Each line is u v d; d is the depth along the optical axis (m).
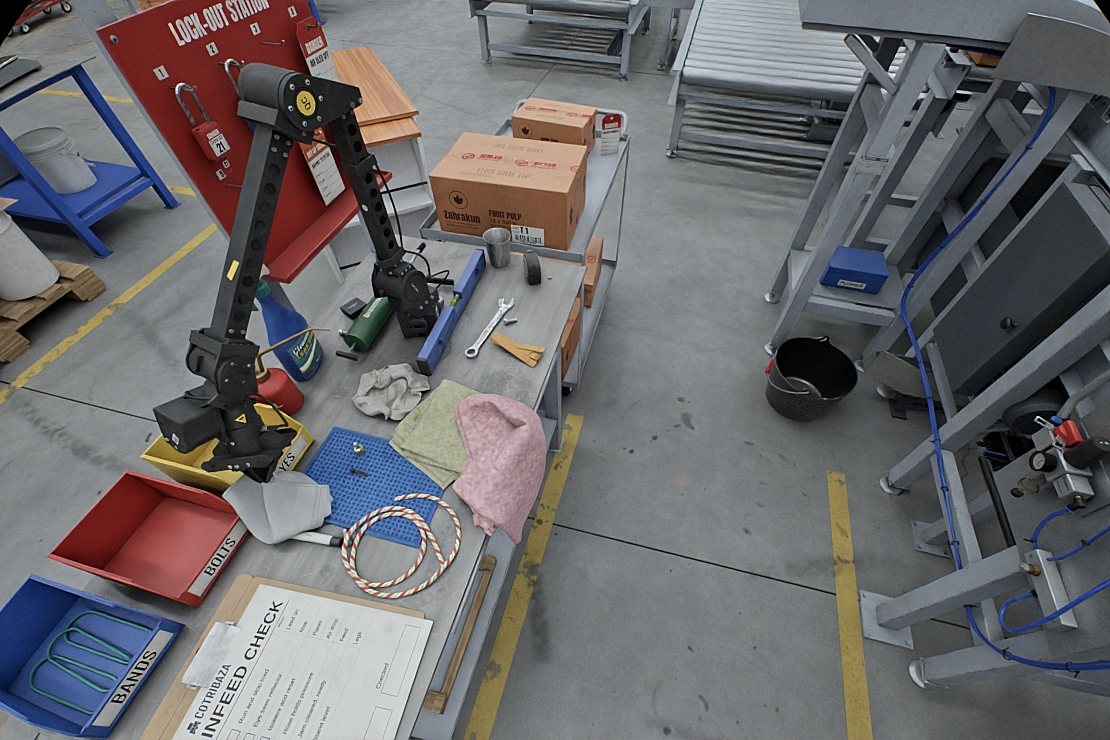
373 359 1.060
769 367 1.998
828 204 3.046
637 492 1.790
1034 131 1.349
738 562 1.631
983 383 1.436
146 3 4.499
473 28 5.156
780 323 2.092
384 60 4.528
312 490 0.847
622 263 2.635
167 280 2.509
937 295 1.894
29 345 2.214
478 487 0.832
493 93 4.068
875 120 1.491
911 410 2.038
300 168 0.951
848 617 1.524
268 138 0.633
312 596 0.748
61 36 4.959
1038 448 0.983
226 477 0.870
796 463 1.872
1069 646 0.880
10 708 0.571
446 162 1.370
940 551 1.652
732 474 1.840
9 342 2.126
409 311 1.037
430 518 0.831
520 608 1.533
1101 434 0.907
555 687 1.400
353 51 2.092
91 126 3.609
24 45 4.873
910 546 1.670
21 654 0.675
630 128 3.681
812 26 1.283
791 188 3.162
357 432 0.937
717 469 1.853
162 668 0.689
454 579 0.771
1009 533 1.191
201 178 0.760
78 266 2.356
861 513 1.745
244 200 0.652
